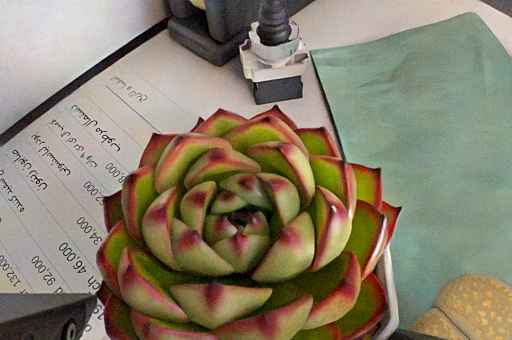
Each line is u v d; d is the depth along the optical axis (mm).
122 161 261
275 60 257
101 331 206
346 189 115
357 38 313
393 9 331
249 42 258
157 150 133
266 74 260
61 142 271
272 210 114
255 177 115
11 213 244
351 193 115
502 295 136
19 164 263
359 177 134
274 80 265
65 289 218
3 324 66
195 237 101
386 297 125
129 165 259
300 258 102
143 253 113
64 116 283
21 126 375
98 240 233
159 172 118
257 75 259
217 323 97
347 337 113
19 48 248
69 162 262
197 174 117
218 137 125
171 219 108
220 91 289
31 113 383
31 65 262
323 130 127
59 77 285
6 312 74
